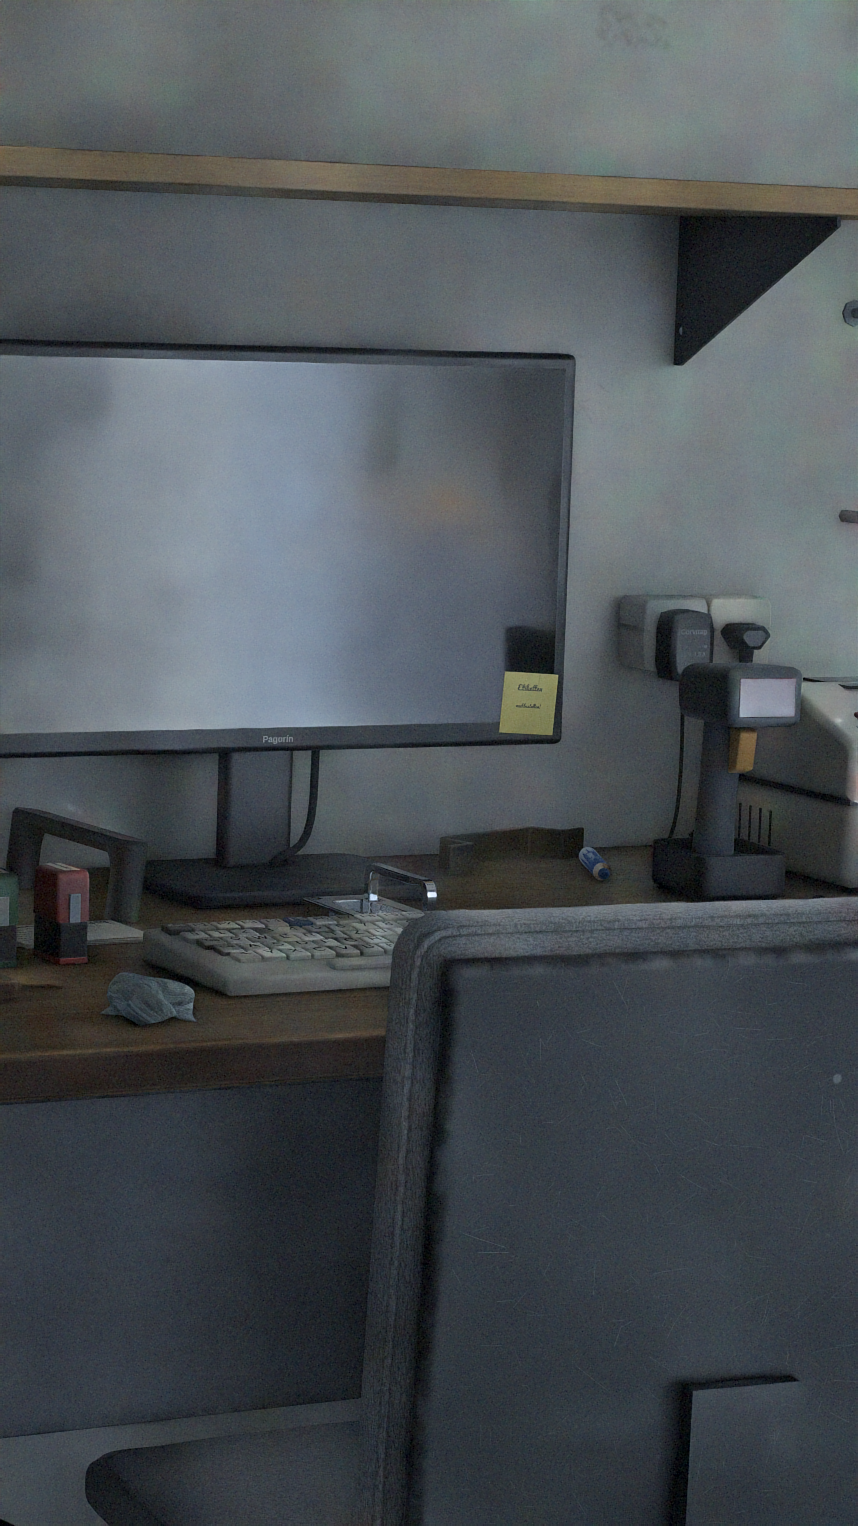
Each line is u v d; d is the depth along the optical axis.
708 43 3.362
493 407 3.140
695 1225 2.218
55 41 3.089
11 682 2.978
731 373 3.414
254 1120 3.234
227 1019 2.552
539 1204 2.175
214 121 3.160
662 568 3.407
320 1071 2.519
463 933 2.153
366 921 2.800
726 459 3.423
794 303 3.435
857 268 3.460
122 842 2.905
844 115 3.434
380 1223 2.181
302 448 3.066
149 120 3.134
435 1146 2.148
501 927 2.162
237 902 2.996
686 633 3.340
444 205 3.252
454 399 3.123
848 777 3.163
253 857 3.125
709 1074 2.200
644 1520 2.247
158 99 3.135
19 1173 3.142
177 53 3.138
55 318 3.118
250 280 3.192
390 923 2.792
